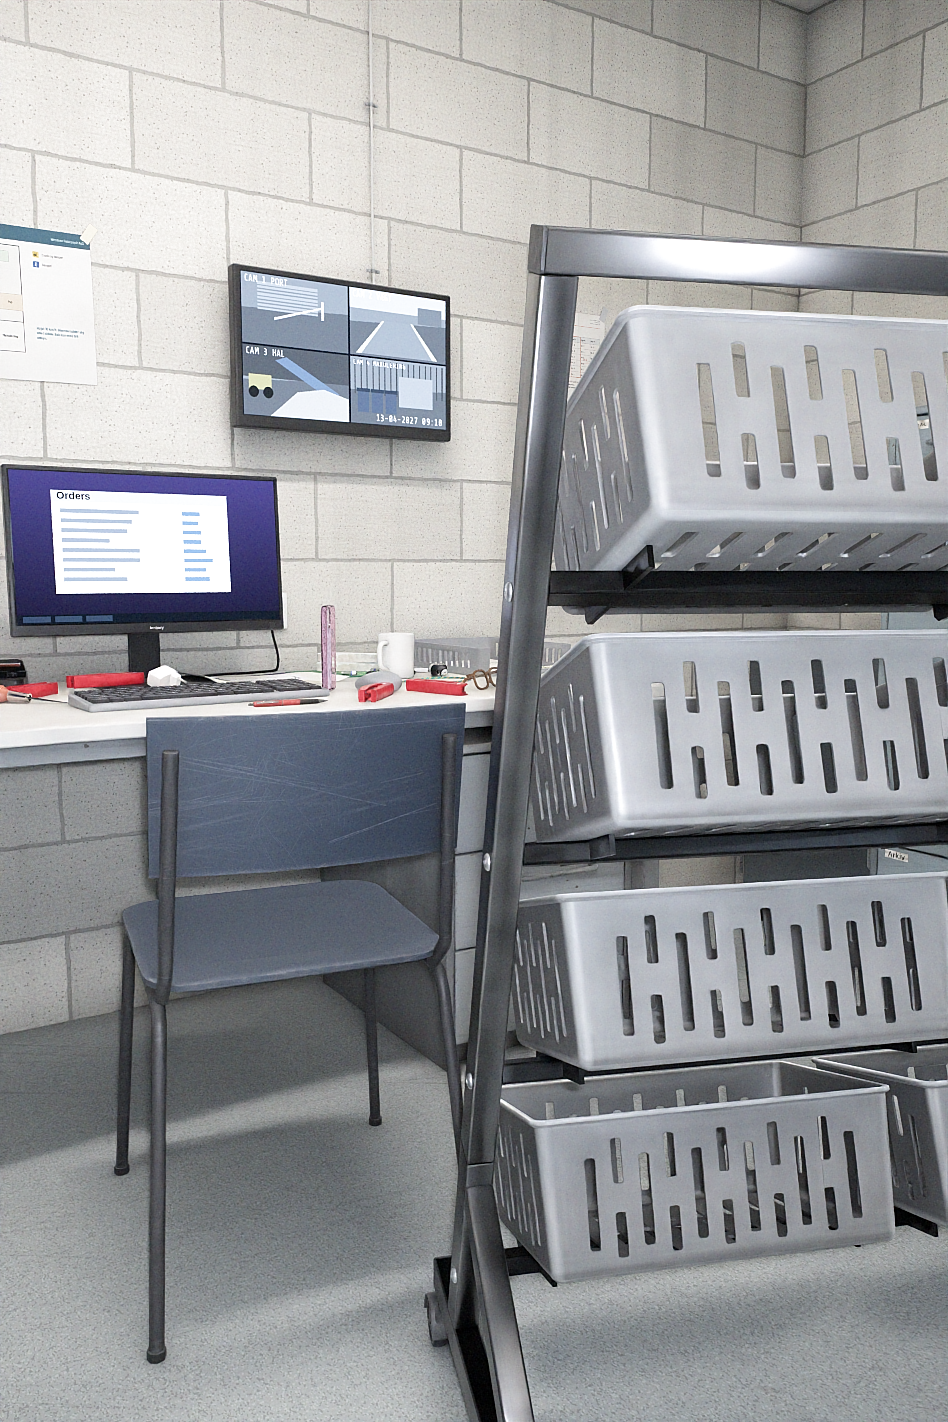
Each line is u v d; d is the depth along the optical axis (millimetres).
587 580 920
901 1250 1618
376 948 1551
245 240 2478
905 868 2493
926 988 1104
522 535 888
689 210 3140
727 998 1063
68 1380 1358
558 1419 1295
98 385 2344
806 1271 1570
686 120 3103
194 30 2375
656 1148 1187
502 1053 1113
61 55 2242
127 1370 1375
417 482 2768
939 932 1117
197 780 1339
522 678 942
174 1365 1383
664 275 824
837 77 3231
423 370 2645
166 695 1918
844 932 1098
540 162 2865
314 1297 1513
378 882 2391
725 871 3482
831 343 862
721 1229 1185
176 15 2352
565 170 2907
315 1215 1706
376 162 2625
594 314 3003
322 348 2504
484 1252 1134
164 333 2405
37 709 1884
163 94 2354
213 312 2457
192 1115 2019
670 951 1061
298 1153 1888
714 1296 1515
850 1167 1320
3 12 2180
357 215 2613
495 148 2791
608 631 3138
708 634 958
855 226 3211
